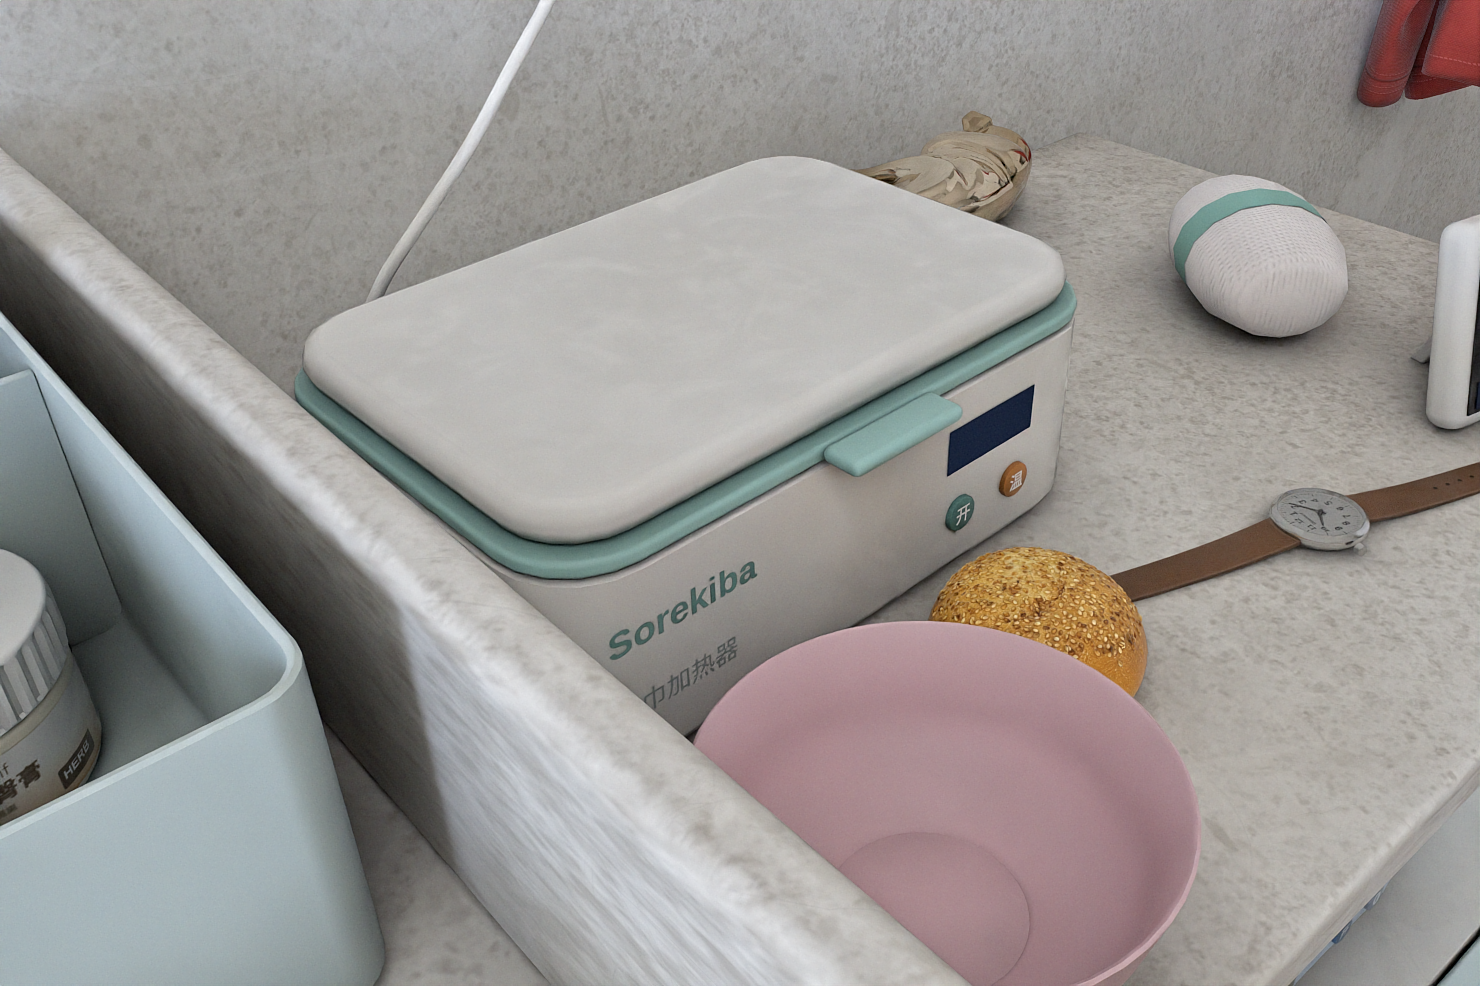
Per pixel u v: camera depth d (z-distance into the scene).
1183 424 0.586
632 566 0.382
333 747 0.330
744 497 0.401
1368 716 0.440
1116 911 0.358
